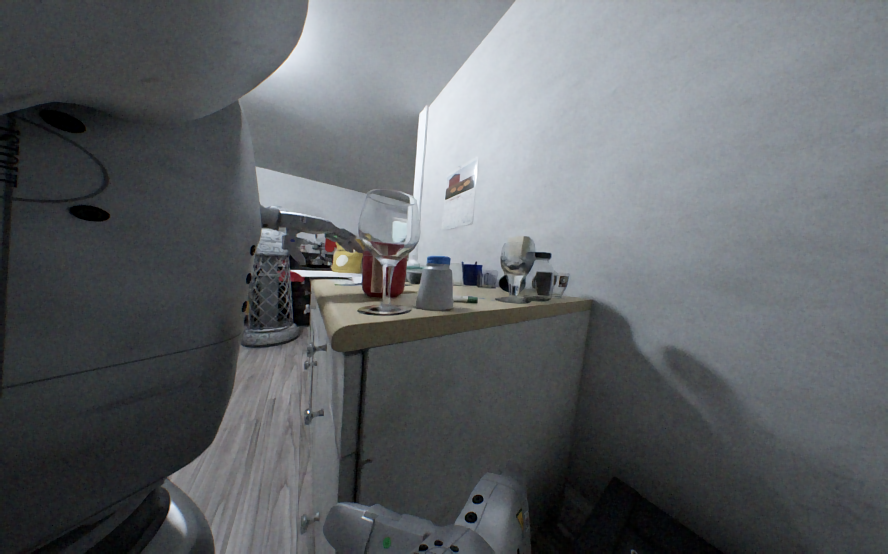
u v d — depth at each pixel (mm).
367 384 228
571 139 643
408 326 249
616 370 536
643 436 491
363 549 133
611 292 549
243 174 97
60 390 66
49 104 57
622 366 526
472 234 1011
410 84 1247
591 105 600
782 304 353
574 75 641
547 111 711
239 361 1504
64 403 67
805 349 336
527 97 777
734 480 387
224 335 102
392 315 259
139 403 80
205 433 116
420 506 295
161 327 82
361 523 143
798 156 345
